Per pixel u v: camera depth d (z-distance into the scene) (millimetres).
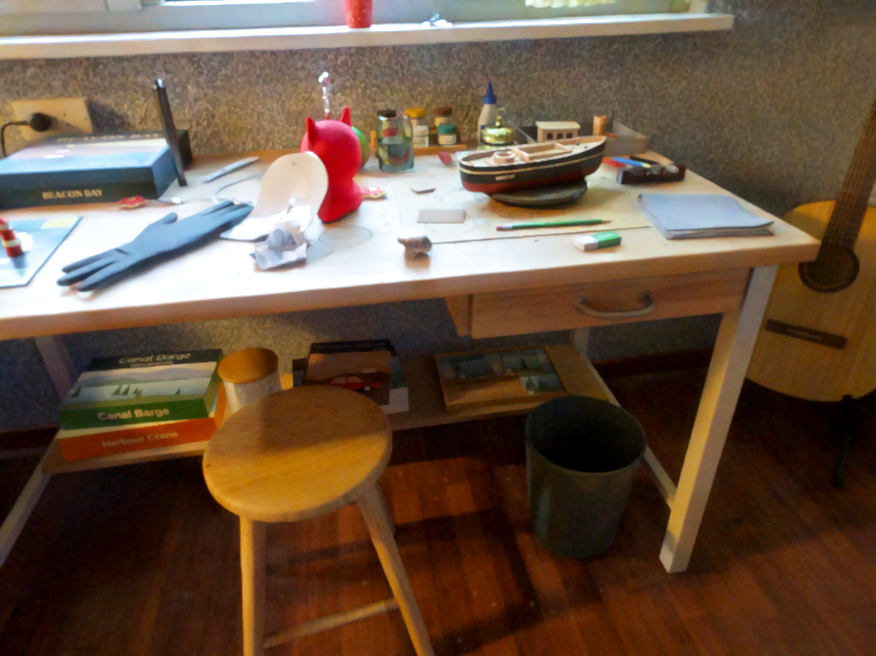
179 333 1510
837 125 1514
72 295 721
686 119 1440
